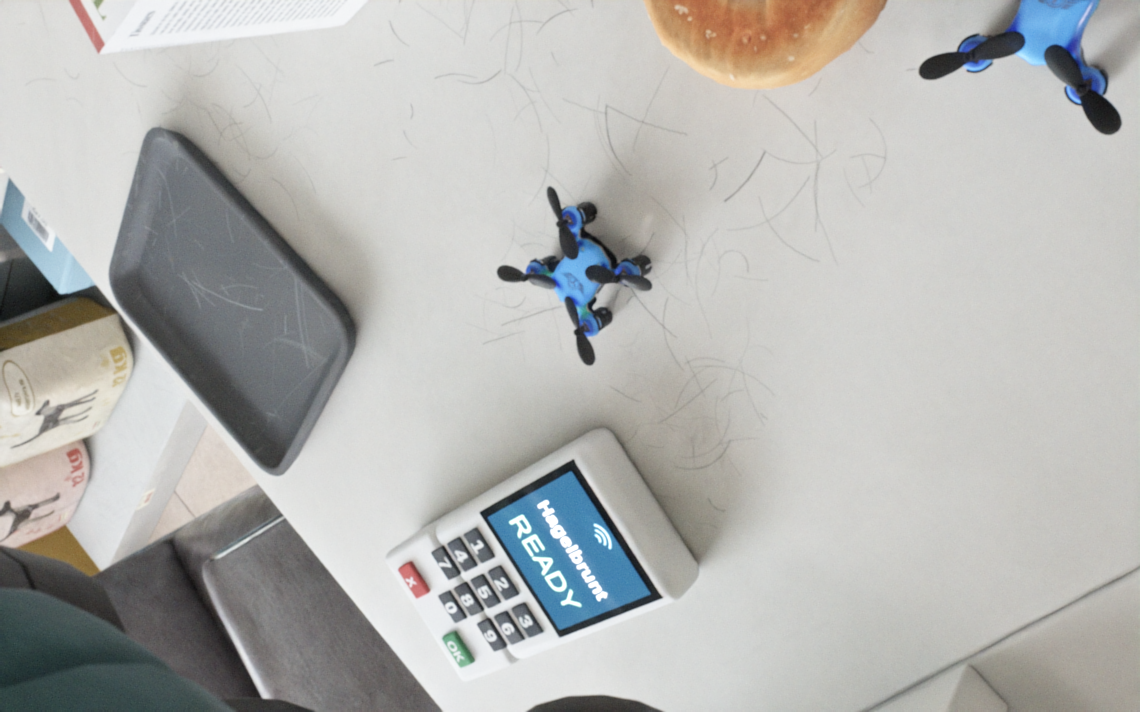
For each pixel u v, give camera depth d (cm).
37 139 61.3
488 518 45.7
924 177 32.3
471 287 45.1
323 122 46.9
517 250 42.9
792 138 34.3
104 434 203.8
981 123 30.8
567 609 44.8
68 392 174.1
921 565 37.1
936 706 36.0
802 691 42.3
